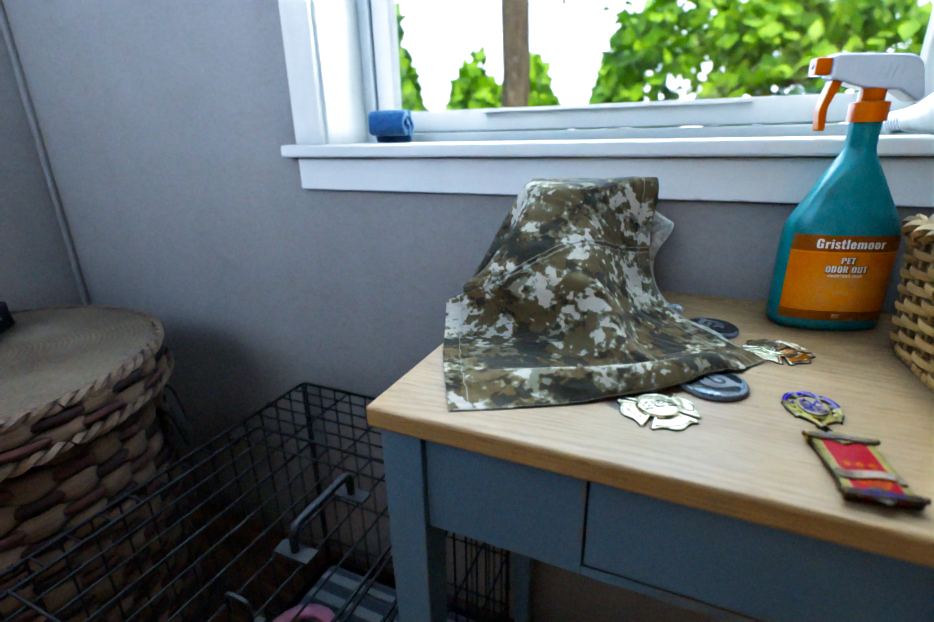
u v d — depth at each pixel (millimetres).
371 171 822
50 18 1036
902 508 289
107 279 1250
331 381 1036
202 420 1276
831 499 297
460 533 443
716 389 413
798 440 353
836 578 315
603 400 411
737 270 656
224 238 1032
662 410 385
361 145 793
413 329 906
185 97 953
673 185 644
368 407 411
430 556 466
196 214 1043
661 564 365
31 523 635
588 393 409
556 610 982
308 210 918
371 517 1123
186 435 873
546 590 976
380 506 1099
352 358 991
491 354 492
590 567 396
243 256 1025
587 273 499
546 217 531
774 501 297
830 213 506
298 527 584
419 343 910
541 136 816
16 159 1144
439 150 740
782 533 320
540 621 1009
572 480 376
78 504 676
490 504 417
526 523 408
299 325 1023
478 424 381
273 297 1028
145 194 1089
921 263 439
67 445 634
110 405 683
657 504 350
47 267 1226
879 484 300
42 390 648
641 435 363
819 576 319
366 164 822
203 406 1255
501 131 842
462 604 1069
